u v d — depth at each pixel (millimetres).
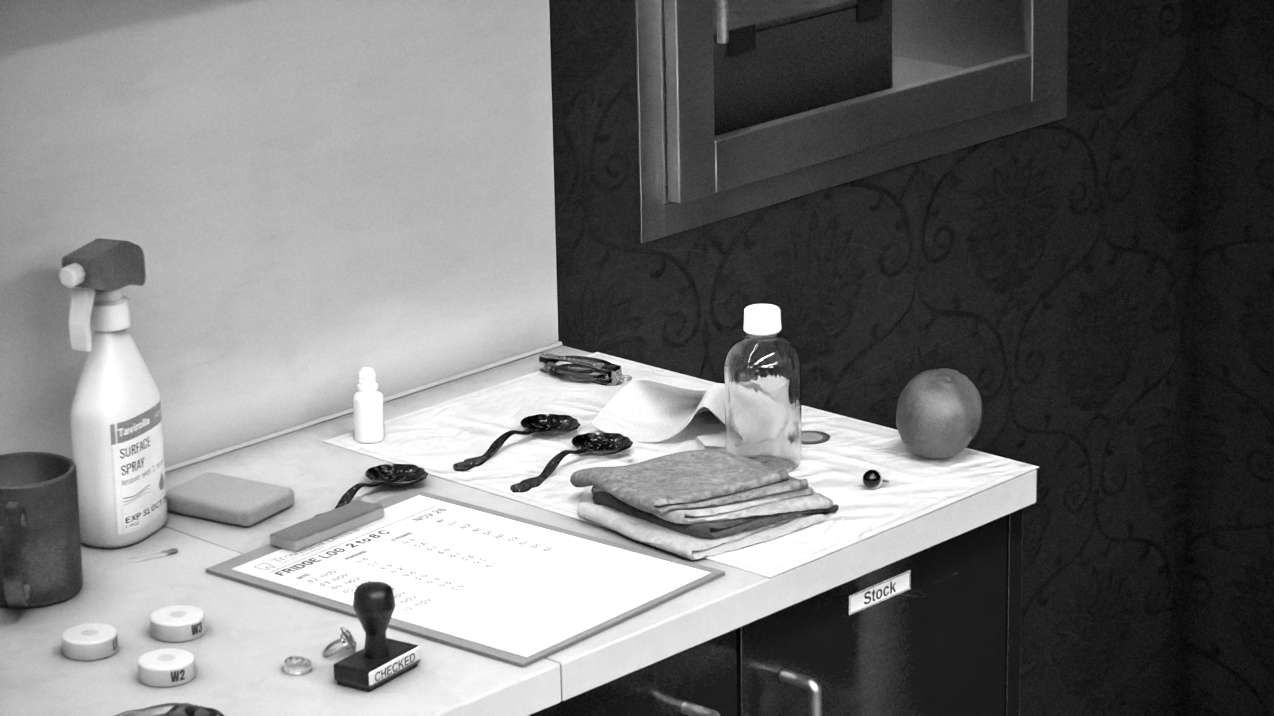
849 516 2753
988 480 2828
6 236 2725
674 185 3277
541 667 2468
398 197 3028
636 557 2666
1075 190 3774
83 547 2719
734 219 3370
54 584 2594
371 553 2685
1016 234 3710
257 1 2868
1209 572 4055
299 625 2553
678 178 3272
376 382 3050
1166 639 4079
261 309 2936
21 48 2700
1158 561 4034
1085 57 3742
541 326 3190
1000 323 3719
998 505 2827
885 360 3585
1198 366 3999
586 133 3196
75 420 2689
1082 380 3851
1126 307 3888
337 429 2988
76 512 2605
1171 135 3889
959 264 3646
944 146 3586
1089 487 3901
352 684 2434
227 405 2928
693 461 2784
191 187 2854
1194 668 4103
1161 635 4070
